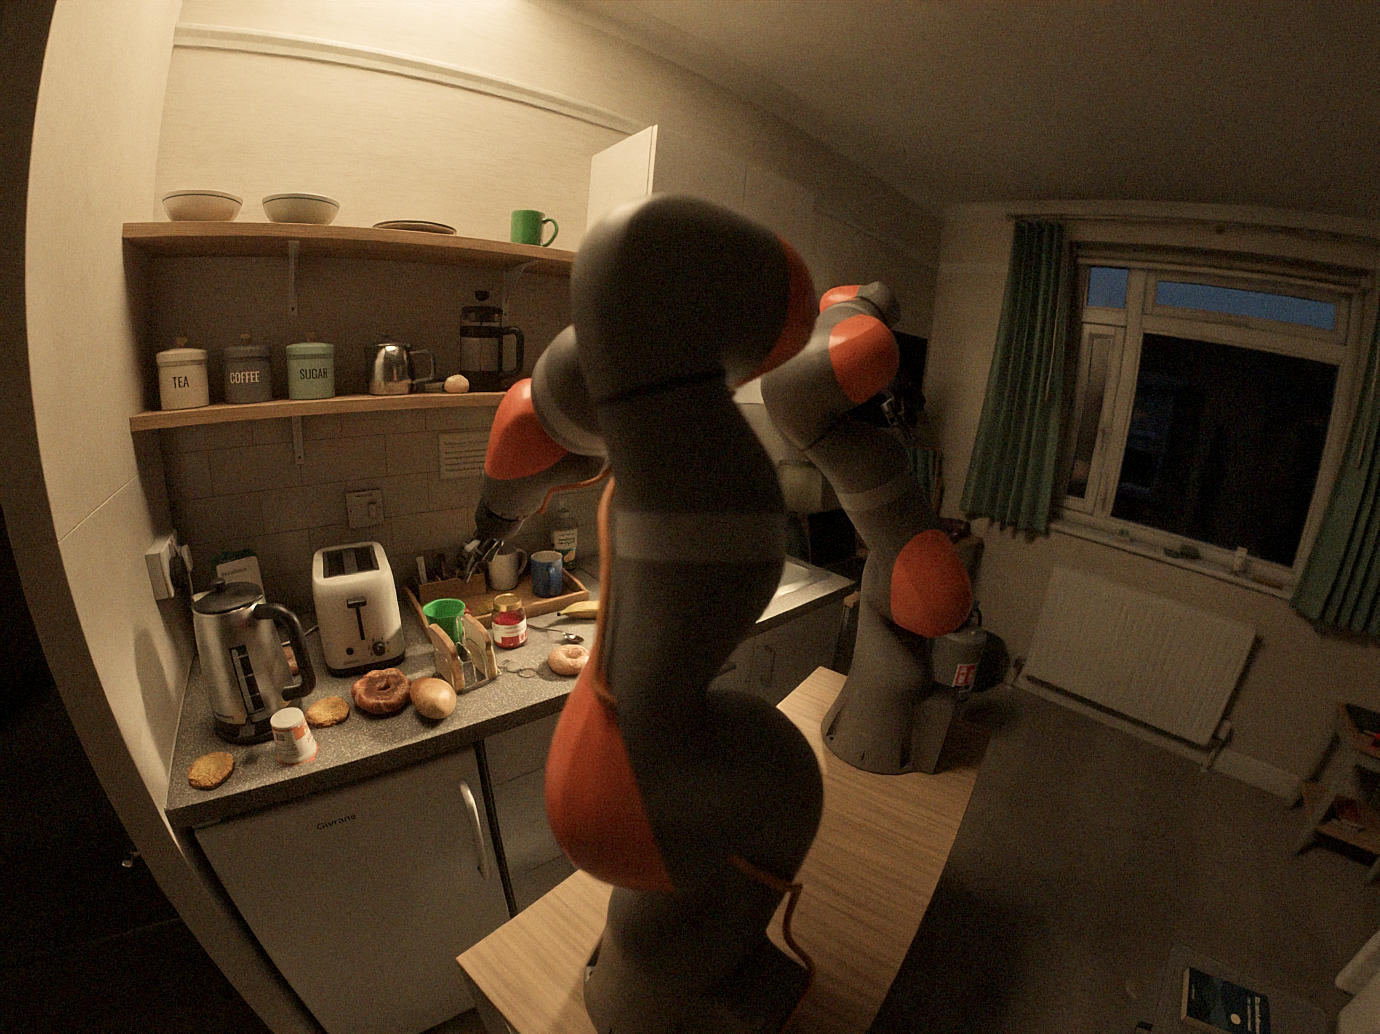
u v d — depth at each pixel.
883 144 1.877
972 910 1.319
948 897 1.375
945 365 2.714
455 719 0.804
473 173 1.071
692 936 0.408
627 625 0.370
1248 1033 0.482
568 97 1.136
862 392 0.740
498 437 0.661
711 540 0.358
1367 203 0.982
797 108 1.639
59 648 0.360
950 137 1.695
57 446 0.360
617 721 0.354
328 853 0.660
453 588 1.196
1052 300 2.111
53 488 0.348
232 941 0.534
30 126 0.226
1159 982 0.719
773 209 1.347
